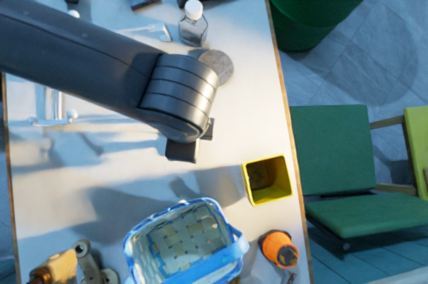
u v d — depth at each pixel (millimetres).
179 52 547
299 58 1593
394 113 1647
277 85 569
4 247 1262
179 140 290
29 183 480
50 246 474
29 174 482
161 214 402
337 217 716
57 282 339
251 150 546
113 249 489
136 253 422
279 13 1293
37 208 477
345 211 760
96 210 492
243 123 549
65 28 195
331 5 1107
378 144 1607
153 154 518
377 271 620
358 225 652
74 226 483
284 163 466
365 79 1643
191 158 346
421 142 1084
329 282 608
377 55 1675
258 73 566
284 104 568
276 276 525
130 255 398
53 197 484
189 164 526
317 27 1286
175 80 219
